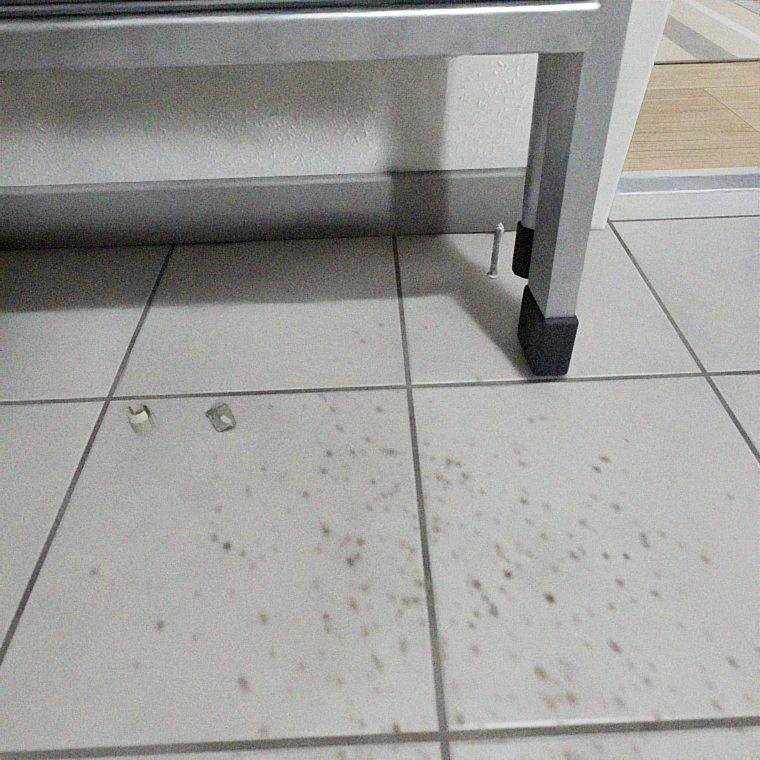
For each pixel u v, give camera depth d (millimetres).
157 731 236
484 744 230
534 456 332
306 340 410
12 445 346
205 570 286
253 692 245
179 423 356
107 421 358
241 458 335
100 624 268
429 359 393
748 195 548
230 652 257
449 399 366
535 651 255
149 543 297
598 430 345
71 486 324
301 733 234
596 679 246
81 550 295
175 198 472
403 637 260
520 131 456
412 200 482
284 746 231
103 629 266
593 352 394
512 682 246
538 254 348
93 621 269
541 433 344
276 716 238
